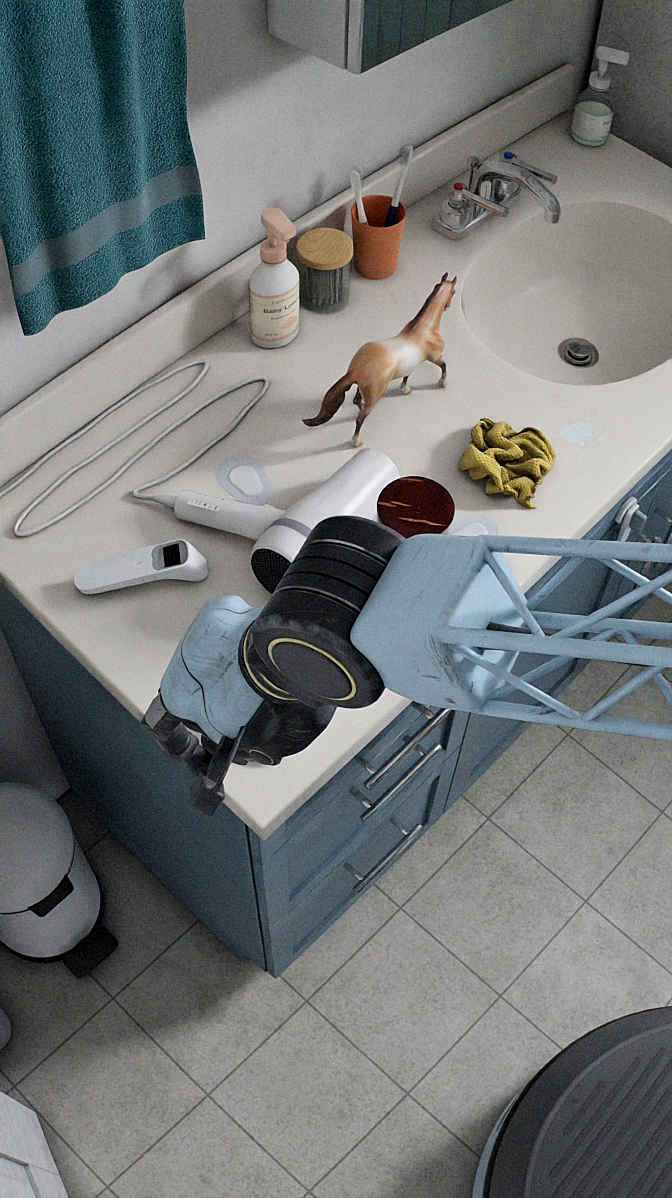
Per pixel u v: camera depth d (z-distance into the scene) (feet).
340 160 4.900
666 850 6.648
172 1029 6.046
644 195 5.574
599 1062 5.042
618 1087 4.970
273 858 4.404
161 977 6.200
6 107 3.018
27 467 4.538
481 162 5.658
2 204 3.259
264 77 4.178
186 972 6.221
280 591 2.111
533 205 5.484
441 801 6.118
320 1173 5.648
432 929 6.387
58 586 4.256
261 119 4.334
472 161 5.213
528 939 6.360
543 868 6.586
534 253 5.644
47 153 3.247
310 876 5.103
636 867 6.592
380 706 4.029
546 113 5.804
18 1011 6.056
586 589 5.716
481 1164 5.373
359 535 2.106
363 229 4.891
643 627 1.938
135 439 4.629
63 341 4.332
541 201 5.045
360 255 5.050
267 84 4.218
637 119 5.885
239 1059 5.970
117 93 3.268
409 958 6.295
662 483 5.463
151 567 4.155
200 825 4.664
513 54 5.327
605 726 1.846
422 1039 6.051
